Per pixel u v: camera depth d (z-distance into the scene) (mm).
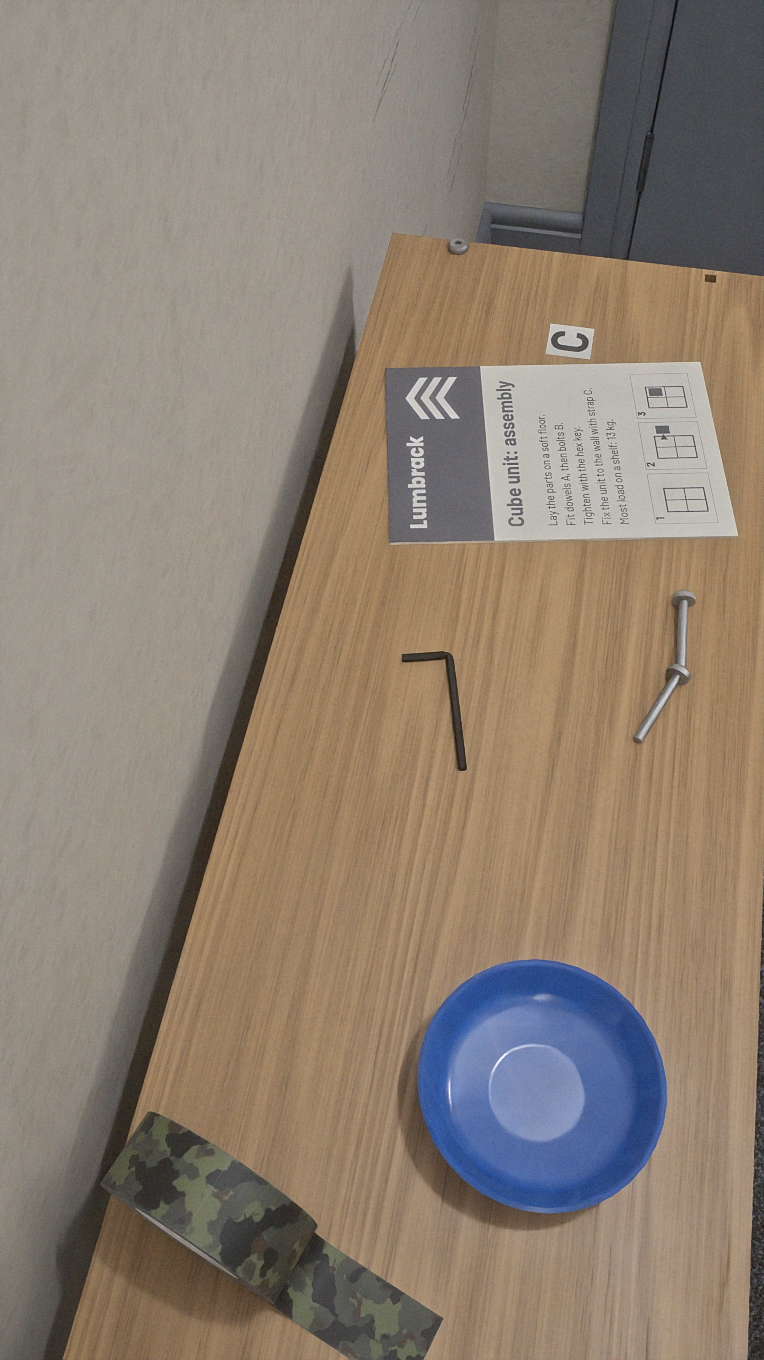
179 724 648
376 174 961
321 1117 563
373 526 748
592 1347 512
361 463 775
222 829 641
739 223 1861
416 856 632
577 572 728
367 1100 567
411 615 712
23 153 373
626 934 608
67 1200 585
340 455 779
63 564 455
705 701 679
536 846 634
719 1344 512
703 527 742
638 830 638
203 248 561
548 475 766
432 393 805
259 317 678
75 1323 519
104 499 487
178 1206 464
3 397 385
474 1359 511
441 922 613
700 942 605
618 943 606
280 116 655
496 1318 519
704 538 740
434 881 624
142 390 510
